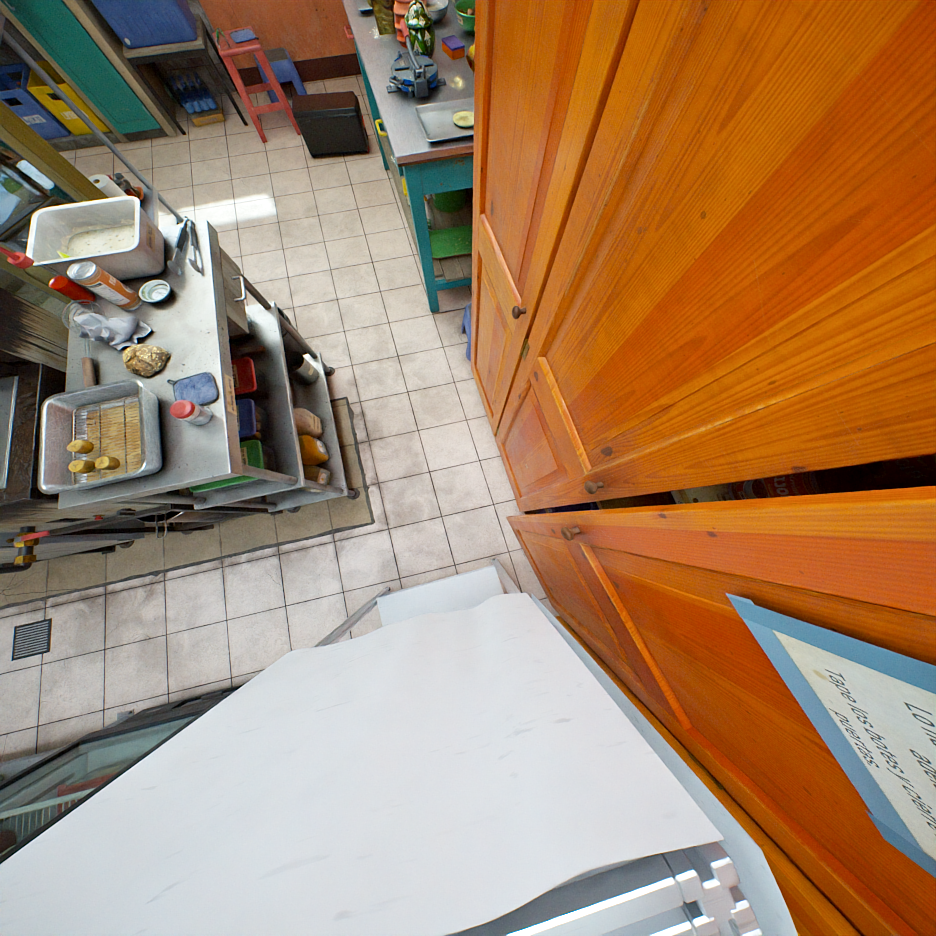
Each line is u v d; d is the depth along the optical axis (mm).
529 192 506
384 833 216
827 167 171
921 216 146
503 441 1390
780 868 372
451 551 1524
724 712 348
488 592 1262
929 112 136
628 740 244
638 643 517
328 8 2214
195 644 1412
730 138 212
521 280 654
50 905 228
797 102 175
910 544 130
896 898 229
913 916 221
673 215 270
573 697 309
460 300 1938
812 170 177
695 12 213
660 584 357
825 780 244
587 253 406
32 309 789
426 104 1106
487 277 900
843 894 284
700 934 156
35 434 721
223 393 774
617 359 405
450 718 331
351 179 2228
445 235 1768
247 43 1926
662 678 498
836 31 155
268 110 2191
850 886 274
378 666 498
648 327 336
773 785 320
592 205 363
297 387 1584
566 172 392
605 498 548
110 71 1987
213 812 279
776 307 214
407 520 1566
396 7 1143
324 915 173
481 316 1094
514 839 191
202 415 726
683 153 246
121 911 209
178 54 1994
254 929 173
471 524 1560
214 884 206
